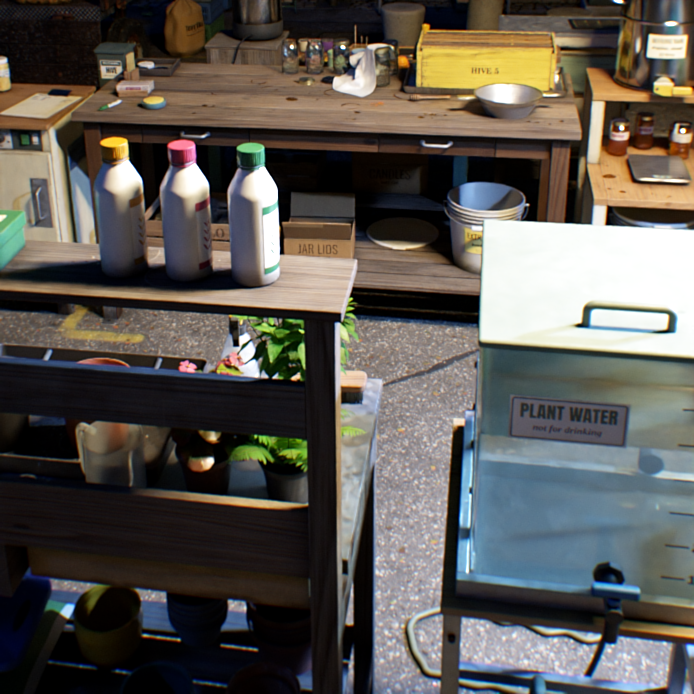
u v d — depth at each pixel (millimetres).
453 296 4200
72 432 1876
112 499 1655
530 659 2509
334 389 1469
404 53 4669
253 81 4077
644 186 3609
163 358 2129
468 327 3969
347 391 2018
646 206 3502
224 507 1619
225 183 4681
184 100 3867
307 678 2206
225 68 4262
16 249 1603
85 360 1950
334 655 1655
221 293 1473
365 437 1929
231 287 1489
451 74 3842
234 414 1517
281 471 1717
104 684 2207
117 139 1485
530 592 1622
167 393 1525
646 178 3608
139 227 1505
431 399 3529
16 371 1561
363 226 4334
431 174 4846
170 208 1462
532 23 4381
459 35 4000
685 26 3603
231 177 4737
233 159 4730
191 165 1457
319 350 1449
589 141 3792
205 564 1669
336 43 4089
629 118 6198
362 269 3957
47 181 3880
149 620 2366
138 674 2079
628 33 3705
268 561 1643
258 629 2120
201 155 5795
